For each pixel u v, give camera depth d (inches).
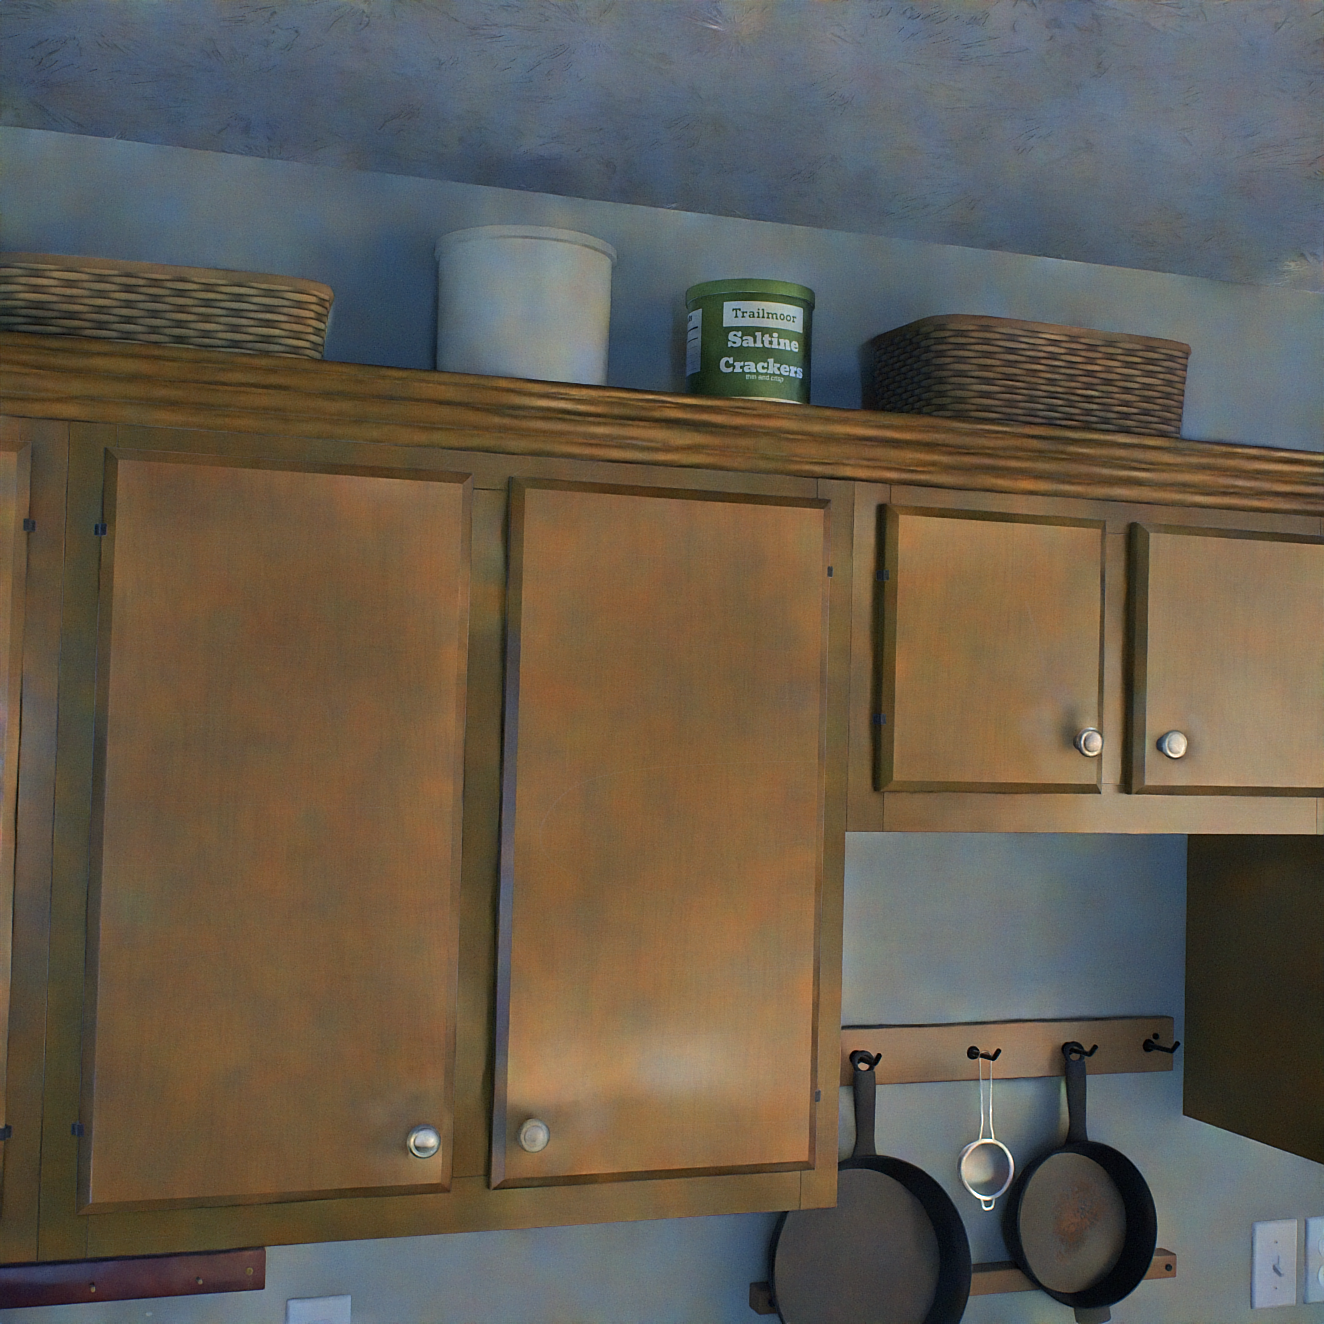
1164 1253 90.96
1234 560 79.41
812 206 83.56
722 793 71.08
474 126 73.53
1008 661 75.50
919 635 74.15
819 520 72.79
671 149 75.81
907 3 59.86
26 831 63.19
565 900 68.83
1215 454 78.45
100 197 76.12
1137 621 77.92
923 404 79.81
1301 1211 95.06
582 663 69.31
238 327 68.04
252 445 66.14
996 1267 87.86
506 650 68.64
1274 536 80.34
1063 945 90.68
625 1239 82.62
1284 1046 85.40
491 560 69.03
